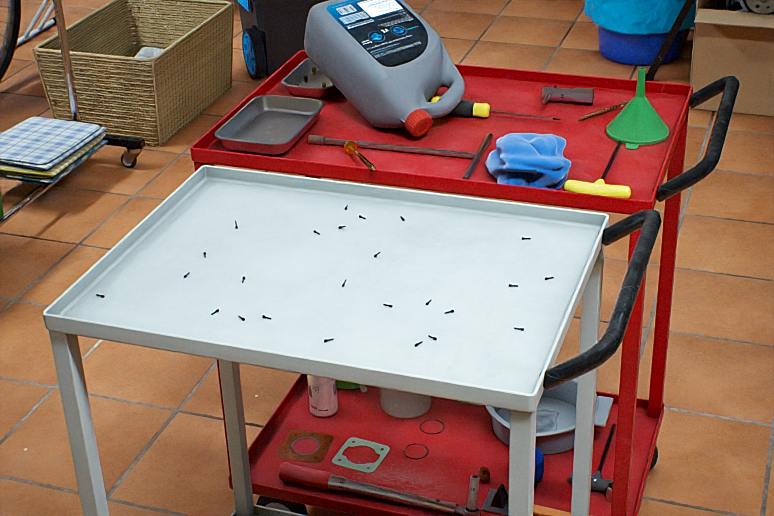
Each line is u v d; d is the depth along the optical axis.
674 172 2.206
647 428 2.429
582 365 1.385
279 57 4.451
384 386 1.438
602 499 2.252
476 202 1.802
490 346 1.503
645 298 3.089
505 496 2.248
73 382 1.604
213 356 1.501
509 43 4.719
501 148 1.878
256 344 1.523
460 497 2.269
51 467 2.583
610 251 3.301
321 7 2.112
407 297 1.608
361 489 2.268
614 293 3.114
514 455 1.428
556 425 2.441
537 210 1.777
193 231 1.785
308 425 2.471
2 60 4.381
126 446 2.636
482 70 2.262
